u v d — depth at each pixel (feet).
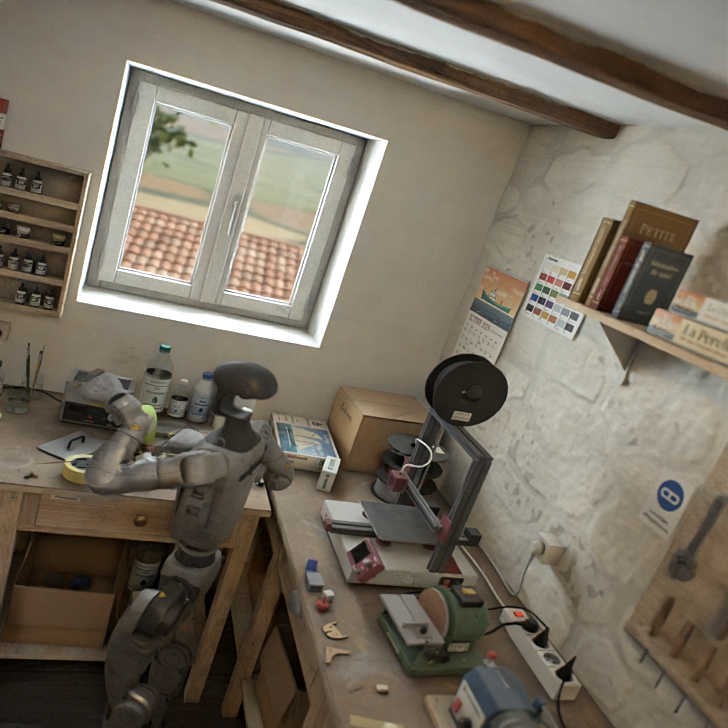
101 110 6.523
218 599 6.578
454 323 8.290
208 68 6.617
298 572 5.414
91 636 6.586
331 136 7.905
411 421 7.542
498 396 5.795
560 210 6.710
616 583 4.989
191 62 6.561
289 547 5.729
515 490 6.365
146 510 6.016
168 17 6.372
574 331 6.054
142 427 4.765
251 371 4.835
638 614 4.648
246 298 8.301
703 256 4.893
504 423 6.803
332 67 6.896
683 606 4.330
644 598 4.631
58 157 6.582
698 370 4.696
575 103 5.723
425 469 6.433
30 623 6.323
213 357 7.744
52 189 6.658
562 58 3.897
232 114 7.477
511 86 5.742
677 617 4.354
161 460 4.627
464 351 7.851
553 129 7.153
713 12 2.929
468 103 7.369
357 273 7.796
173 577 5.264
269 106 7.231
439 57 5.432
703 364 3.821
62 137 6.526
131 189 7.507
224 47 6.583
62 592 6.323
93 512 5.894
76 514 5.861
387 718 4.182
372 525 5.773
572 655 5.227
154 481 4.553
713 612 4.124
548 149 7.185
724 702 3.816
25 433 6.360
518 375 6.760
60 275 6.978
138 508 5.989
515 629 5.315
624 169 5.920
